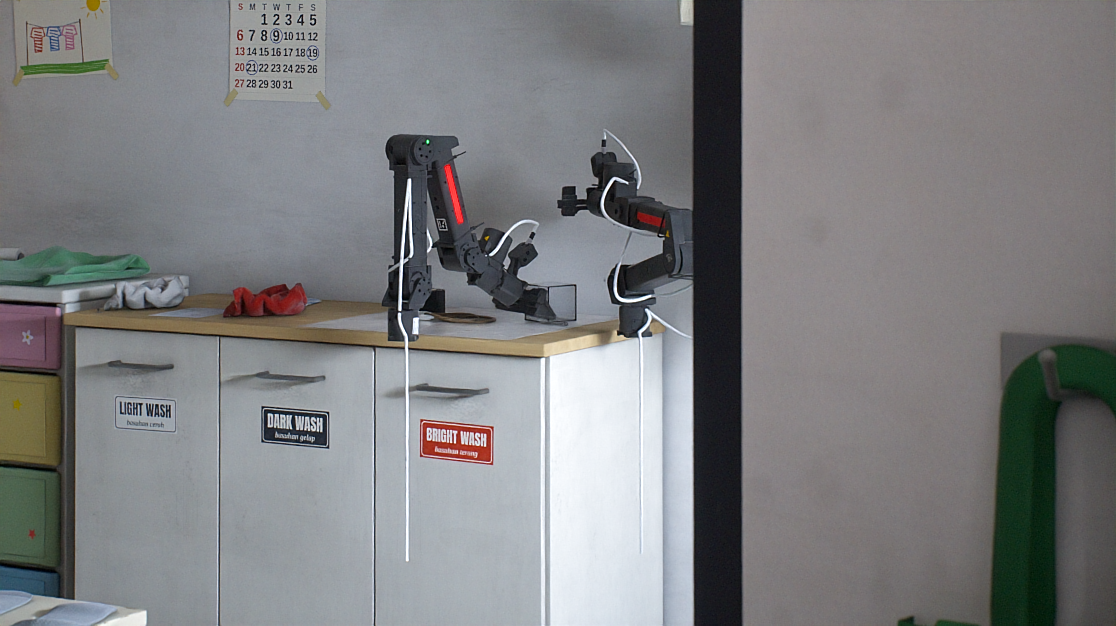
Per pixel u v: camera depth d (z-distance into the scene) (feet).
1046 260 5.007
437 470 15.690
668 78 16.612
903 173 5.160
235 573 16.549
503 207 17.319
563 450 15.467
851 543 5.246
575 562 15.625
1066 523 5.005
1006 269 5.051
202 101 18.679
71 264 18.629
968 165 5.086
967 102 5.083
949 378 5.121
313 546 16.211
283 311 16.859
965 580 5.118
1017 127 5.030
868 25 5.190
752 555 5.367
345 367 16.039
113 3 19.099
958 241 5.102
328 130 18.082
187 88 18.750
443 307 16.987
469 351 15.478
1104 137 4.939
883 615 5.214
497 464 15.456
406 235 15.347
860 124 5.206
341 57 18.003
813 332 5.276
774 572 5.341
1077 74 4.963
